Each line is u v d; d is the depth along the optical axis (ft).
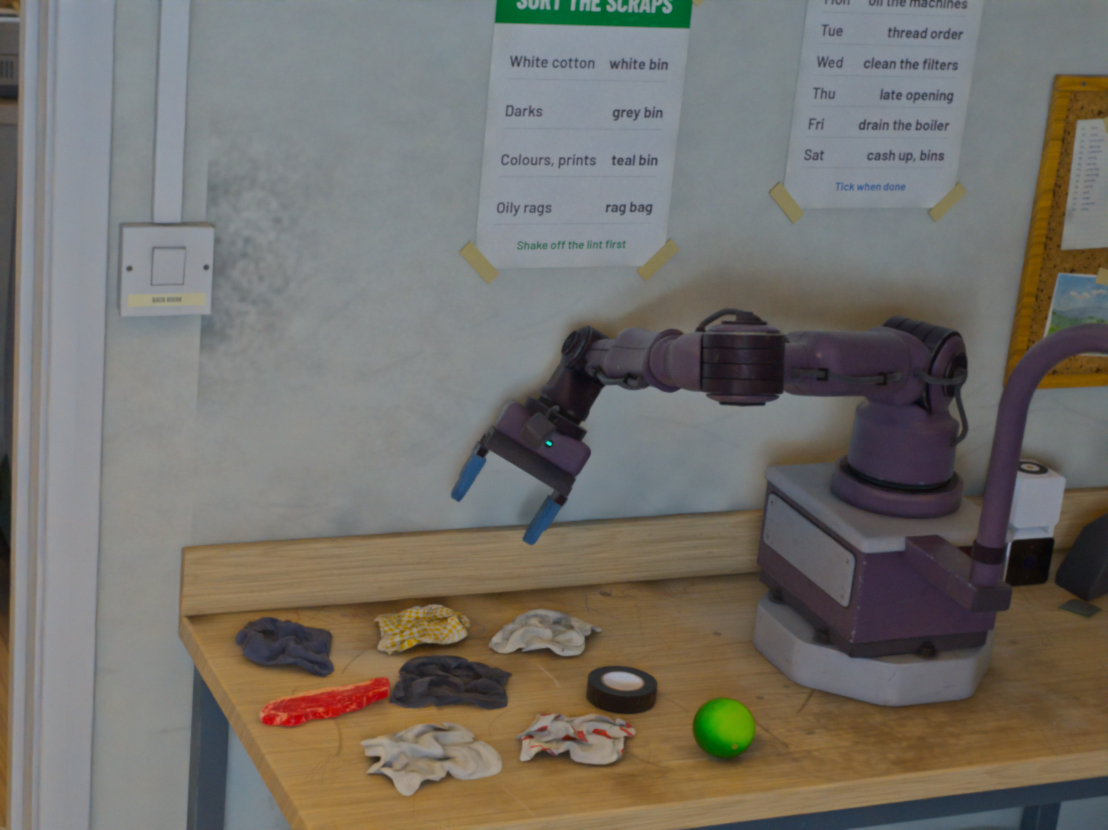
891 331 7.111
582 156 7.500
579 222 7.579
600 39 7.381
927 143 7.999
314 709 6.842
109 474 7.249
